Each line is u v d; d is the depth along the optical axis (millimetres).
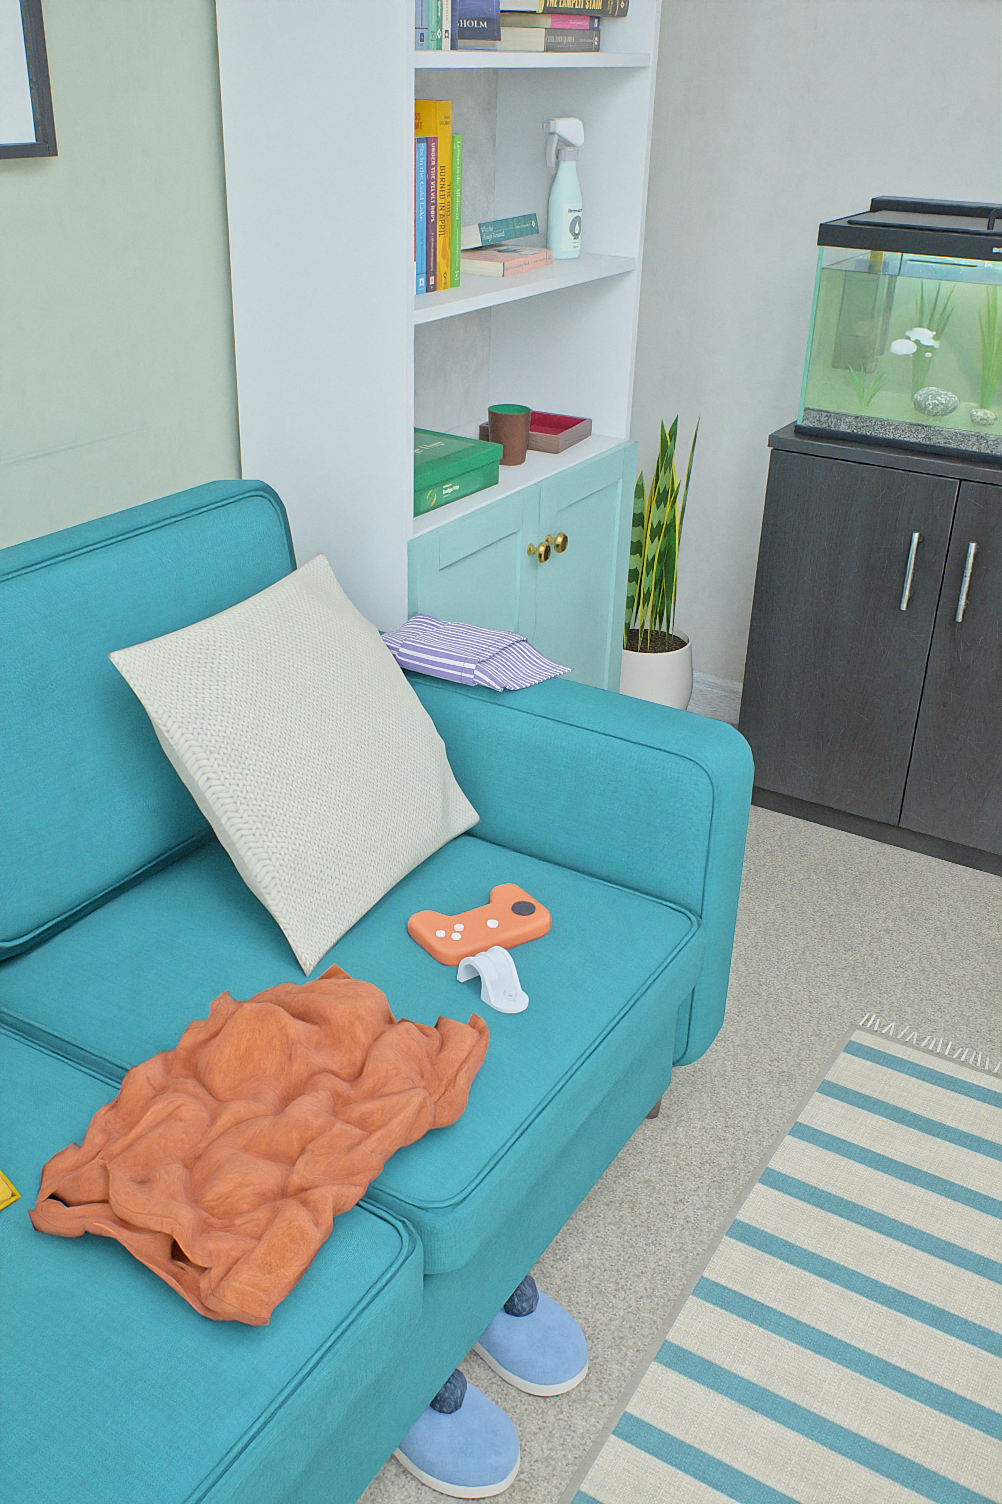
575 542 2421
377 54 1737
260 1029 1310
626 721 1738
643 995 1569
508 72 2377
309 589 1718
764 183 2720
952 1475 1519
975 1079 2095
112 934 1588
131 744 1602
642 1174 1901
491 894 1657
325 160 1828
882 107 2567
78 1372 1075
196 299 1953
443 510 2103
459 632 1877
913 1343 1668
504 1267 1500
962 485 2351
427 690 1853
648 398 3002
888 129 2575
